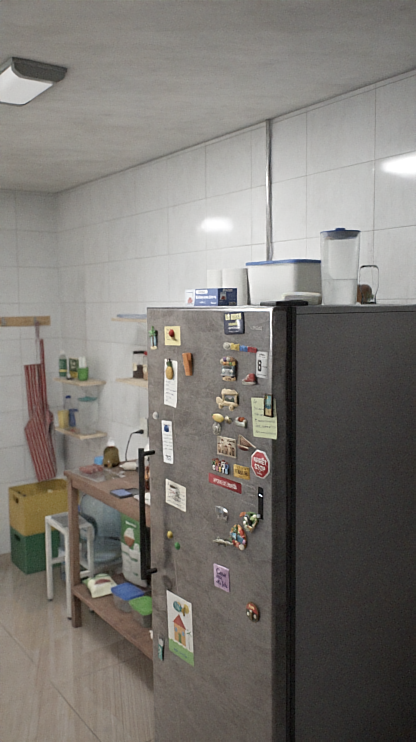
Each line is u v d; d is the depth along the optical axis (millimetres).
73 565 3676
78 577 3699
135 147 3317
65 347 4747
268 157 2832
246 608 1889
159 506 2265
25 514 4409
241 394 1855
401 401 2059
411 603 2163
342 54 2090
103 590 3555
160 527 2268
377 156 2383
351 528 1964
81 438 4183
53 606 3984
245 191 2999
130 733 2803
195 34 1922
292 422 1791
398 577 2113
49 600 4049
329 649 1945
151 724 2861
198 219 3311
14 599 4084
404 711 2183
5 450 4625
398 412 2054
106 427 4293
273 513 1780
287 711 1878
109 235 4092
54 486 4830
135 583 3676
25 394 4681
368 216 2433
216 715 2060
